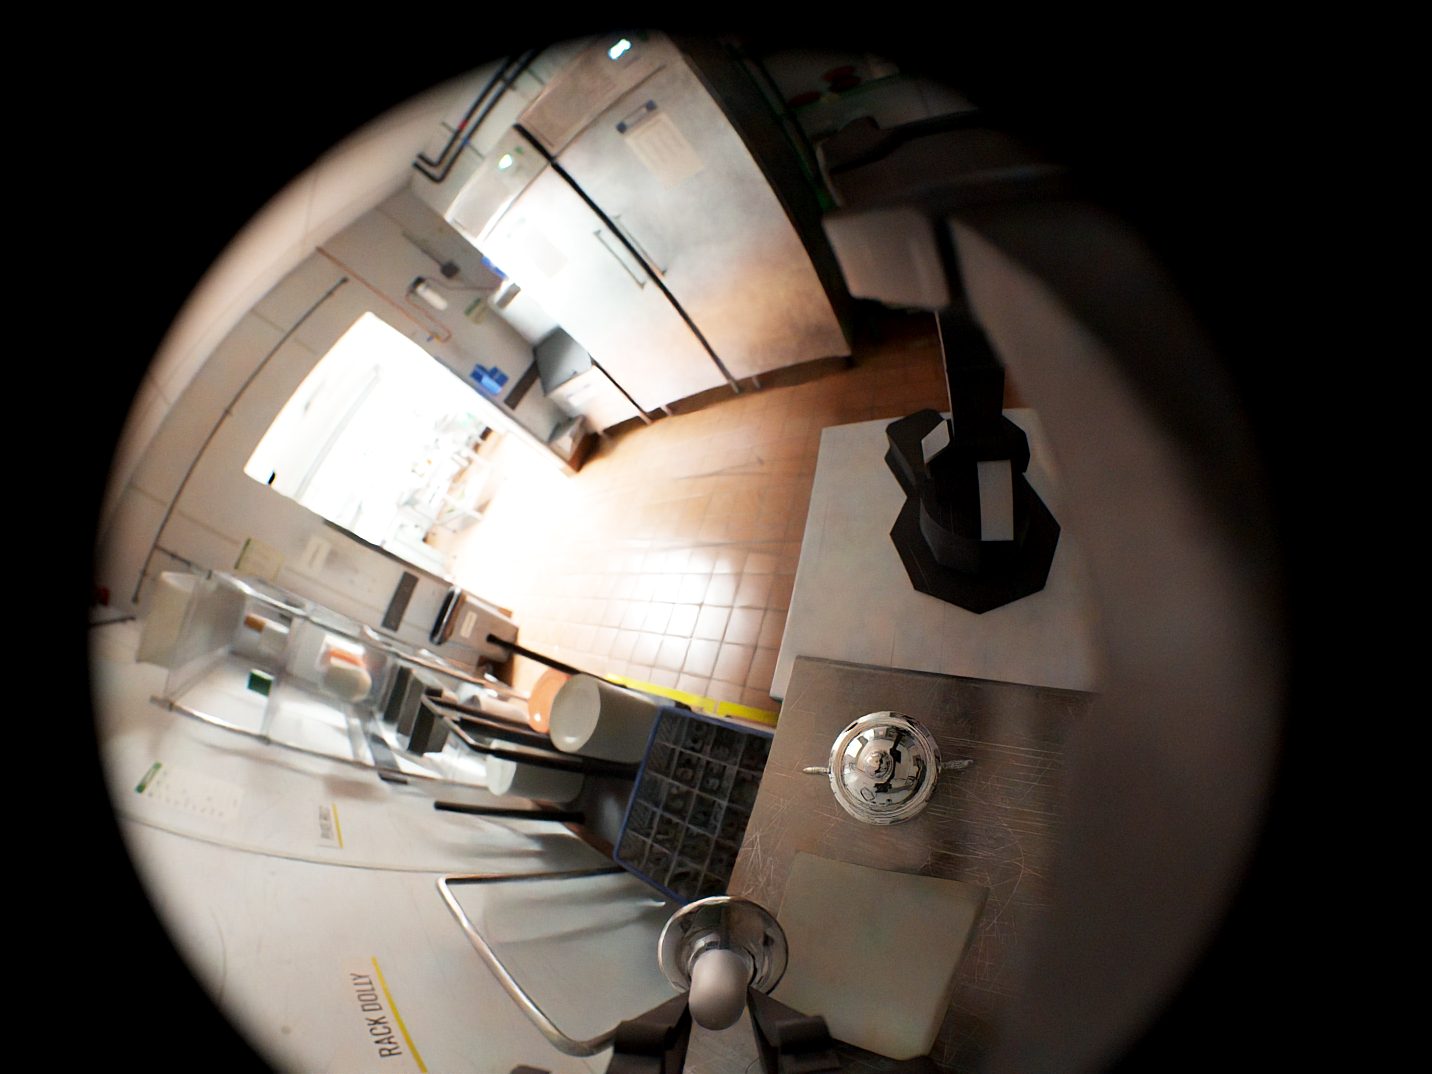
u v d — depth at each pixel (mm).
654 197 1043
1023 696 274
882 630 434
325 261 1108
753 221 1087
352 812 823
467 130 930
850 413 1676
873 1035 209
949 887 248
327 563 1681
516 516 3538
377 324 1590
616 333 1868
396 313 1627
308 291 1116
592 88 552
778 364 1835
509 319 2118
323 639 1701
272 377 1152
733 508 1866
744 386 2252
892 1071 71
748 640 1538
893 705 341
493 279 2072
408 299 1622
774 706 1373
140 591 753
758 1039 122
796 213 1083
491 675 2593
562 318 1801
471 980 476
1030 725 262
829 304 1389
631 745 1259
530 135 755
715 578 1756
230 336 845
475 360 2176
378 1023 280
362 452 4979
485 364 2244
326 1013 240
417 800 1141
